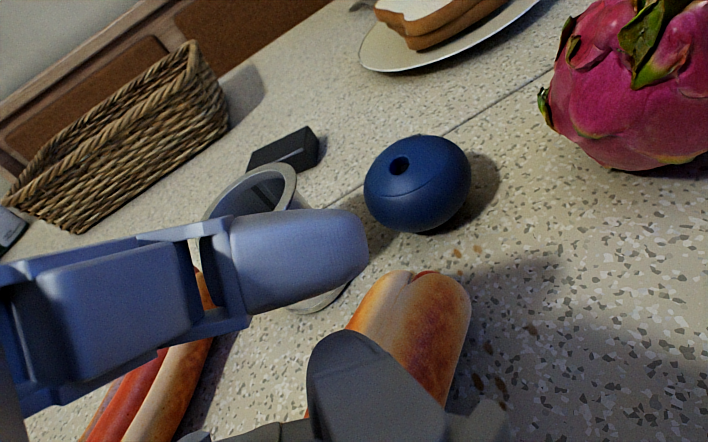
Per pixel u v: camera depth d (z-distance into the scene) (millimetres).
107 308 70
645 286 152
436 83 326
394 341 143
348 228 97
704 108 124
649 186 178
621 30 113
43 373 71
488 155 241
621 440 127
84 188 462
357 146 321
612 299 155
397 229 209
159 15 1008
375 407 54
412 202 193
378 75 389
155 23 1016
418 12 335
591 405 136
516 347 160
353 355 74
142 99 587
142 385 208
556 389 144
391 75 375
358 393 58
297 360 209
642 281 154
